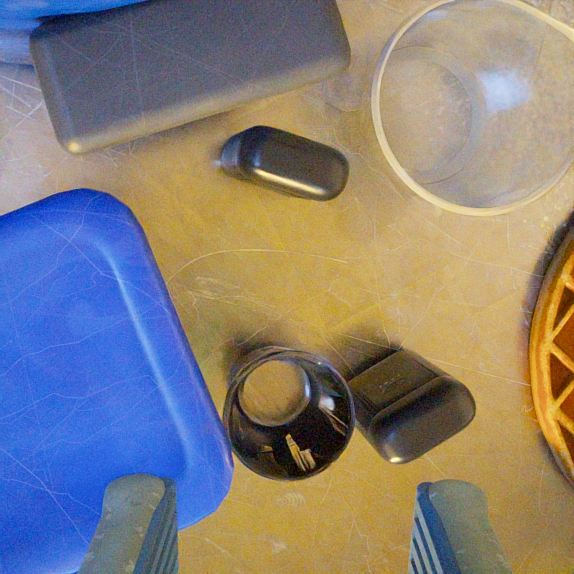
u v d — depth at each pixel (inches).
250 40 11.60
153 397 12.66
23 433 12.53
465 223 18.86
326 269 18.66
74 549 12.64
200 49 11.54
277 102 18.30
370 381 17.84
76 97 11.44
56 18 11.54
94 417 12.61
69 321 12.47
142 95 11.52
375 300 18.80
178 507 12.74
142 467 12.72
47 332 12.46
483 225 18.90
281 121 18.34
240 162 15.13
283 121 18.34
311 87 18.35
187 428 12.66
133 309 12.47
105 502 8.52
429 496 8.65
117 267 12.40
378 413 16.12
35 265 12.37
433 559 8.25
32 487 12.60
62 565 12.64
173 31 11.49
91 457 12.64
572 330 18.79
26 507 12.61
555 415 18.66
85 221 12.31
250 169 15.06
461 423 15.66
